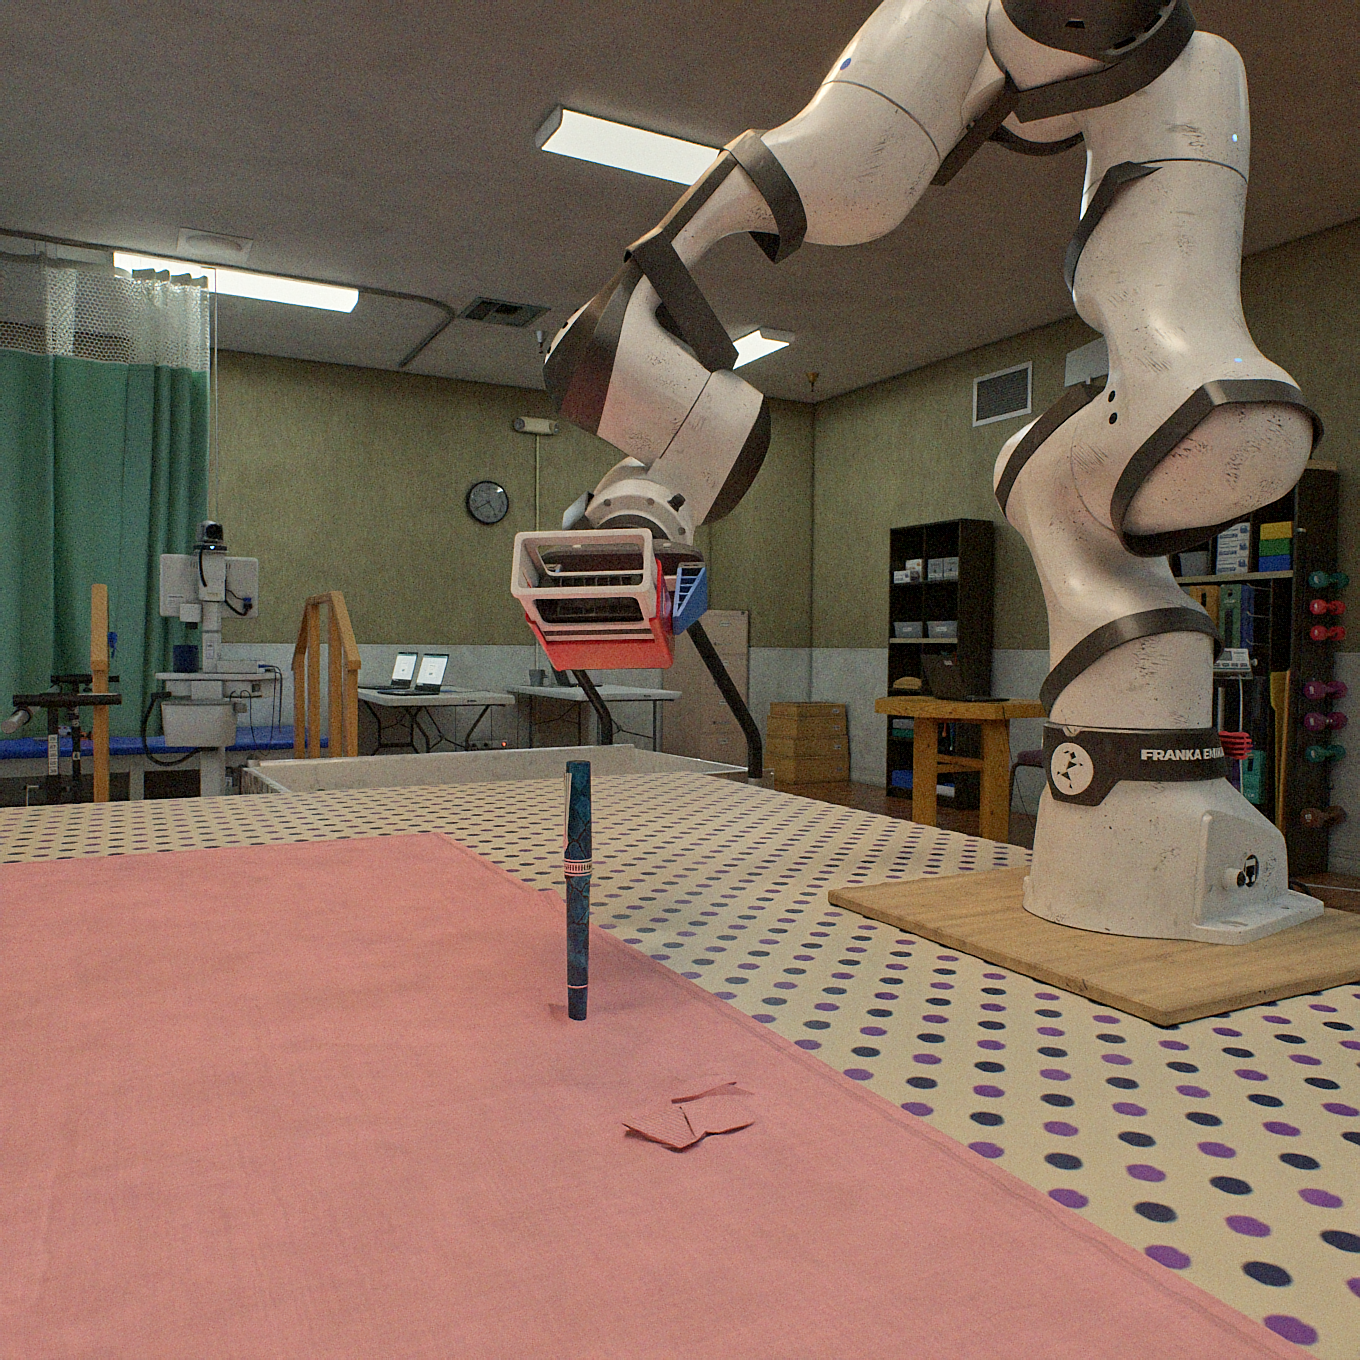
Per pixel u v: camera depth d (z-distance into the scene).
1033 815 6.588
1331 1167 0.423
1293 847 4.844
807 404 8.610
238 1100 0.474
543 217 4.927
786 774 8.093
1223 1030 0.575
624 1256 0.356
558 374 0.790
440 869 0.965
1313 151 4.215
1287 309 5.156
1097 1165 0.423
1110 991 0.608
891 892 0.846
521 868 0.977
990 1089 0.495
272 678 5.239
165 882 0.904
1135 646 0.728
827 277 5.694
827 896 0.877
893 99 0.761
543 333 6.708
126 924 0.769
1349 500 4.905
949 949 0.725
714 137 4.139
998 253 5.329
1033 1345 0.312
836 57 3.572
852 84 0.773
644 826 1.210
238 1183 0.401
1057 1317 0.325
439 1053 0.531
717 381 0.799
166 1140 0.436
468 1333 0.315
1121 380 0.717
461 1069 0.511
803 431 8.601
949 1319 0.324
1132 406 0.704
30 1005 0.596
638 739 8.736
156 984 0.634
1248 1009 0.609
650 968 0.674
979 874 0.916
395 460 7.744
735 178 0.780
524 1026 0.569
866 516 8.056
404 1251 0.358
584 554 0.714
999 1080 0.505
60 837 1.113
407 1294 0.334
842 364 7.440
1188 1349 0.311
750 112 3.944
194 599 5.124
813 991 0.634
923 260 5.433
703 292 5.952
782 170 0.774
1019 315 6.316
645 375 0.782
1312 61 3.572
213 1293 0.334
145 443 5.370
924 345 6.957
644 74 3.687
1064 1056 0.536
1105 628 0.736
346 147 4.248
